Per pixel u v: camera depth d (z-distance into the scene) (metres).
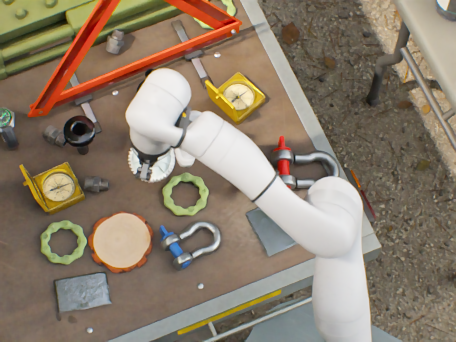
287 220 1.879
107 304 2.227
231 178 1.870
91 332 2.210
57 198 2.298
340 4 3.208
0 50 2.345
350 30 3.181
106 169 2.338
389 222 2.971
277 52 2.442
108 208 2.306
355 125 3.073
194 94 2.404
